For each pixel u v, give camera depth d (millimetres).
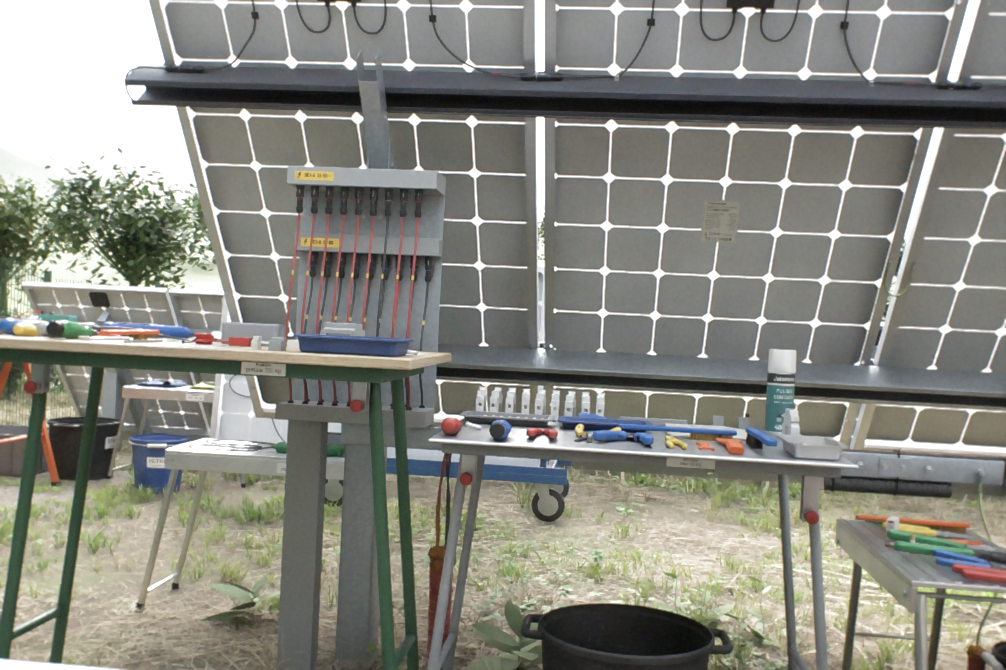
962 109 2488
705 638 2119
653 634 2253
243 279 3150
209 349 1955
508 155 2761
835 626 3135
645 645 2258
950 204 2705
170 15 2610
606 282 2999
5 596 2135
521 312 3109
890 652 2853
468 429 2110
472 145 2754
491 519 4570
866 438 3283
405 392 2601
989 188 2662
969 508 5621
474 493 2343
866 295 2924
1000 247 2772
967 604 3477
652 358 3089
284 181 2899
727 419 3299
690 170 2727
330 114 2742
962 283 2860
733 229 2831
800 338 3051
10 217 44134
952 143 2592
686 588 3603
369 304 2608
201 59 2680
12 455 5254
